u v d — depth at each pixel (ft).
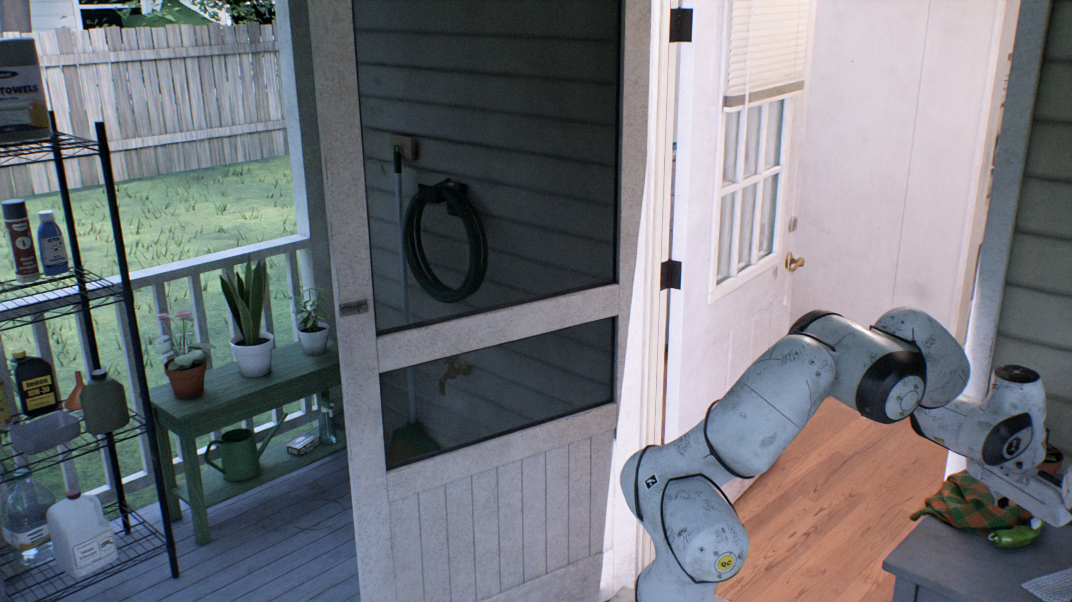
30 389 9.359
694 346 9.381
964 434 4.917
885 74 13.810
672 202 14.667
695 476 4.097
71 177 28.653
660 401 9.376
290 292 12.015
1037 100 5.877
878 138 14.131
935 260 13.986
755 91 9.070
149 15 38.609
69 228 9.491
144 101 29.791
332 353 11.548
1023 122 5.892
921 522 5.739
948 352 4.290
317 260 12.028
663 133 8.310
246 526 10.909
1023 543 5.449
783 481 11.746
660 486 4.091
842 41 14.144
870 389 3.971
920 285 14.248
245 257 11.244
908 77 13.585
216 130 31.762
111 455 10.382
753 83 9.037
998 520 5.601
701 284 9.231
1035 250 6.126
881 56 13.785
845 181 14.680
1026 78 5.816
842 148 14.577
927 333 4.218
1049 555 5.394
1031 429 4.891
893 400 3.952
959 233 13.634
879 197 14.354
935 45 13.206
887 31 13.630
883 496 11.378
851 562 10.095
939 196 13.704
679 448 4.153
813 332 4.273
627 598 5.275
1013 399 4.879
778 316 11.246
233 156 32.522
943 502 5.896
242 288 10.842
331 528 10.837
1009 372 4.974
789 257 10.654
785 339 4.084
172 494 10.898
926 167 13.731
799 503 11.247
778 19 9.297
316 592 9.694
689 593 4.044
